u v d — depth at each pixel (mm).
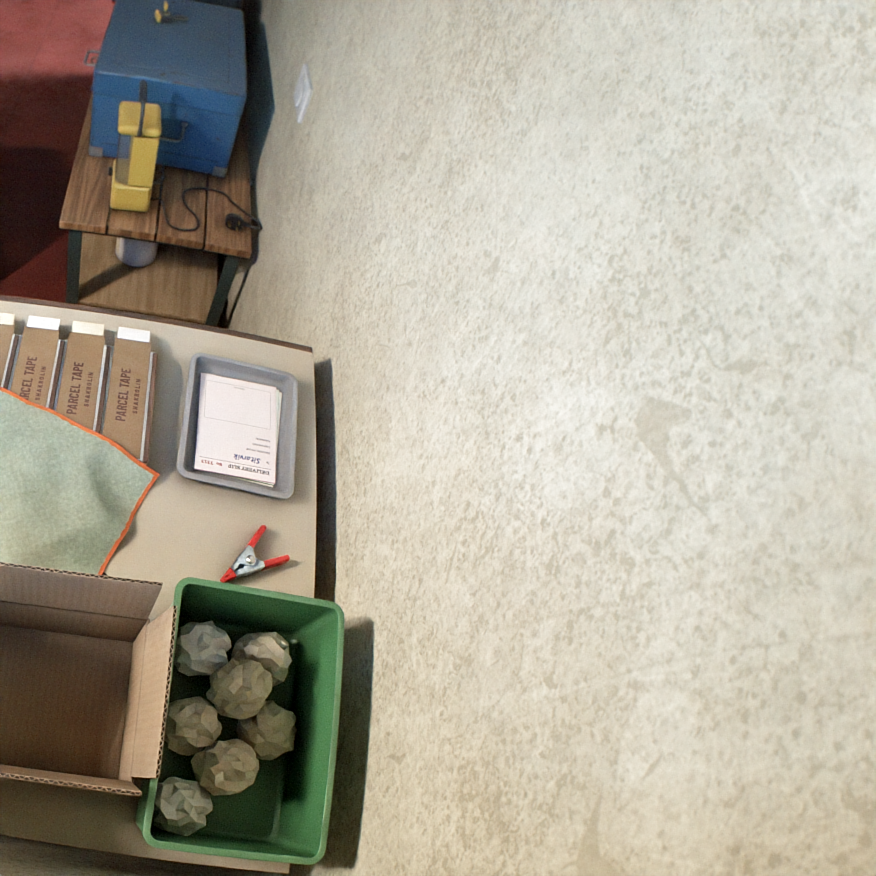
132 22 1285
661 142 220
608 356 297
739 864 167
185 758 656
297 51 1069
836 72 87
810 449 154
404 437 596
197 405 779
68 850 768
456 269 493
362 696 619
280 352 810
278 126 1238
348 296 783
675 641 236
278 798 640
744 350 189
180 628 659
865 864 104
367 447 691
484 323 447
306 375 799
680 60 184
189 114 1267
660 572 252
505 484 413
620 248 275
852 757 122
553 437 356
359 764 594
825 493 147
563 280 338
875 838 103
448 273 508
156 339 815
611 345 293
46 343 783
